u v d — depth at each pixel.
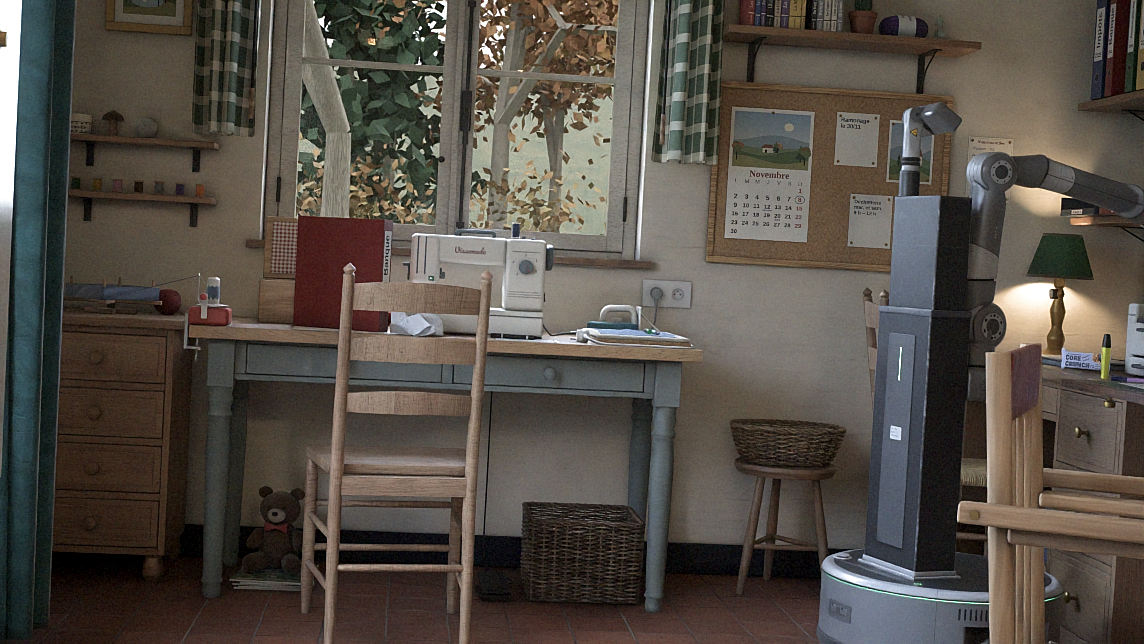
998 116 5.168
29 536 3.601
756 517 4.848
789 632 4.379
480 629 4.216
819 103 5.099
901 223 3.997
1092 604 4.121
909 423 3.903
